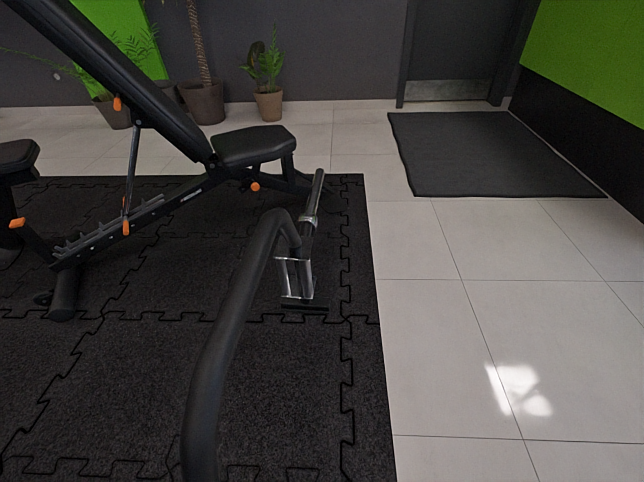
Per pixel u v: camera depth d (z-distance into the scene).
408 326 1.135
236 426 0.904
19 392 1.000
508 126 2.455
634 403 0.915
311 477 0.807
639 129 1.540
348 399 0.950
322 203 1.728
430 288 1.264
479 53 2.665
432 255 1.407
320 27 2.452
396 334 1.112
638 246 1.406
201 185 1.363
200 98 2.502
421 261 1.380
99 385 1.008
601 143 1.764
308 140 2.395
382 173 1.977
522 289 1.245
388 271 1.342
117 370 1.045
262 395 0.967
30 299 1.290
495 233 1.506
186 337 1.131
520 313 1.160
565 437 0.856
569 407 0.912
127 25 2.453
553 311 1.162
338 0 2.329
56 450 0.873
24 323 1.201
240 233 1.570
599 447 0.836
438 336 1.100
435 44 2.632
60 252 1.320
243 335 1.129
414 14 2.361
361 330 1.129
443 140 2.302
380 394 0.958
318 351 1.072
